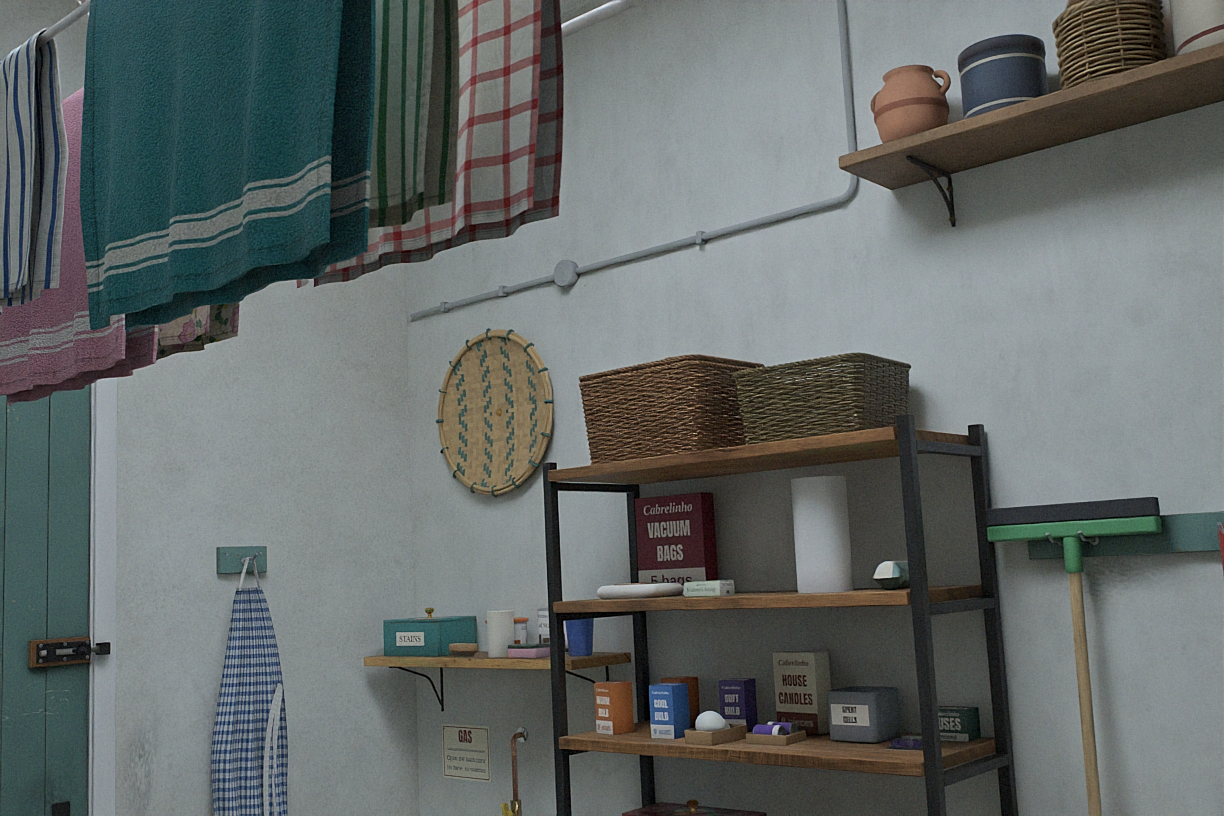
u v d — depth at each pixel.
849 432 2.296
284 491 3.335
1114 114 2.254
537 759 3.245
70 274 1.593
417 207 1.174
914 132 2.453
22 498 2.810
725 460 2.494
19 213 1.461
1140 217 2.302
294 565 3.329
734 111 2.955
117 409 3.006
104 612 2.905
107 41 1.328
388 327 3.678
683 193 3.043
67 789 2.805
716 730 2.515
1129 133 2.326
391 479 3.615
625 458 2.728
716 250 2.962
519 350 3.362
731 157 2.951
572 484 2.874
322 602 3.382
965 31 2.565
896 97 2.461
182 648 3.056
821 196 2.774
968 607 2.315
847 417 2.369
